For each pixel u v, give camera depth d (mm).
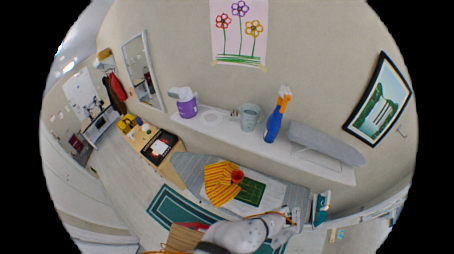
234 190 690
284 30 229
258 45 303
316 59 243
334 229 830
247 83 427
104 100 2050
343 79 225
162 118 971
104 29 365
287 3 154
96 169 1332
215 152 934
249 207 621
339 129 341
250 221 162
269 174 818
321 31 169
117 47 532
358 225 641
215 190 687
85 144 1360
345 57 174
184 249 421
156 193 1356
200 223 1052
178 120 517
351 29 95
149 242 810
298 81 327
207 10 253
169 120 928
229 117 505
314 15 143
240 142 440
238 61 375
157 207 1209
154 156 917
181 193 1416
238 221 164
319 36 185
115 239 412
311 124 407
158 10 266
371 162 289
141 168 1596
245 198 661
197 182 729
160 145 1000
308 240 859
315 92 318
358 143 308
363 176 367
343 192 562
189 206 1295
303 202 608
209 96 557
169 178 1036
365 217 277
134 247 614
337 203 707
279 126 374
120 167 1525
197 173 774
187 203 1321
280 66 323
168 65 512
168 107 795
